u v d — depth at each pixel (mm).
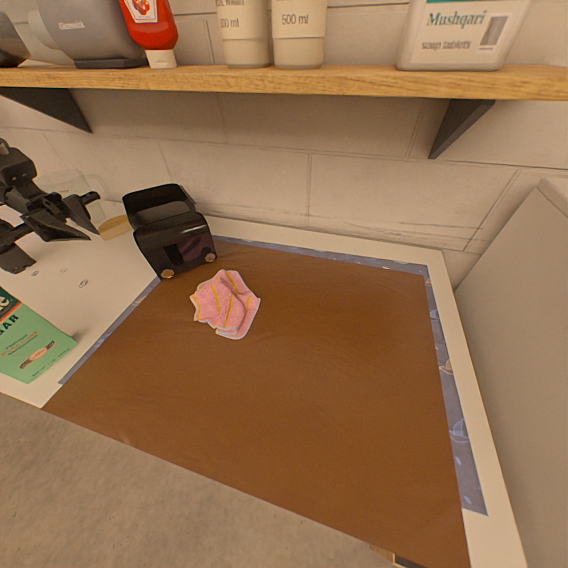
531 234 435
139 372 415
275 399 380
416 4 276
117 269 610
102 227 700
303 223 717
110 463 1040
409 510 288
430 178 535
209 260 580
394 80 293
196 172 696
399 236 658
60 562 842
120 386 398
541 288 391
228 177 678
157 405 376
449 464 319
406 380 399
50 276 595
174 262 607
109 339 462
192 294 543
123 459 1050
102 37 390
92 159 771
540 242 411
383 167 546
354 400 377
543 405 348
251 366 420
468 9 266
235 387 394
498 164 483
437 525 279
